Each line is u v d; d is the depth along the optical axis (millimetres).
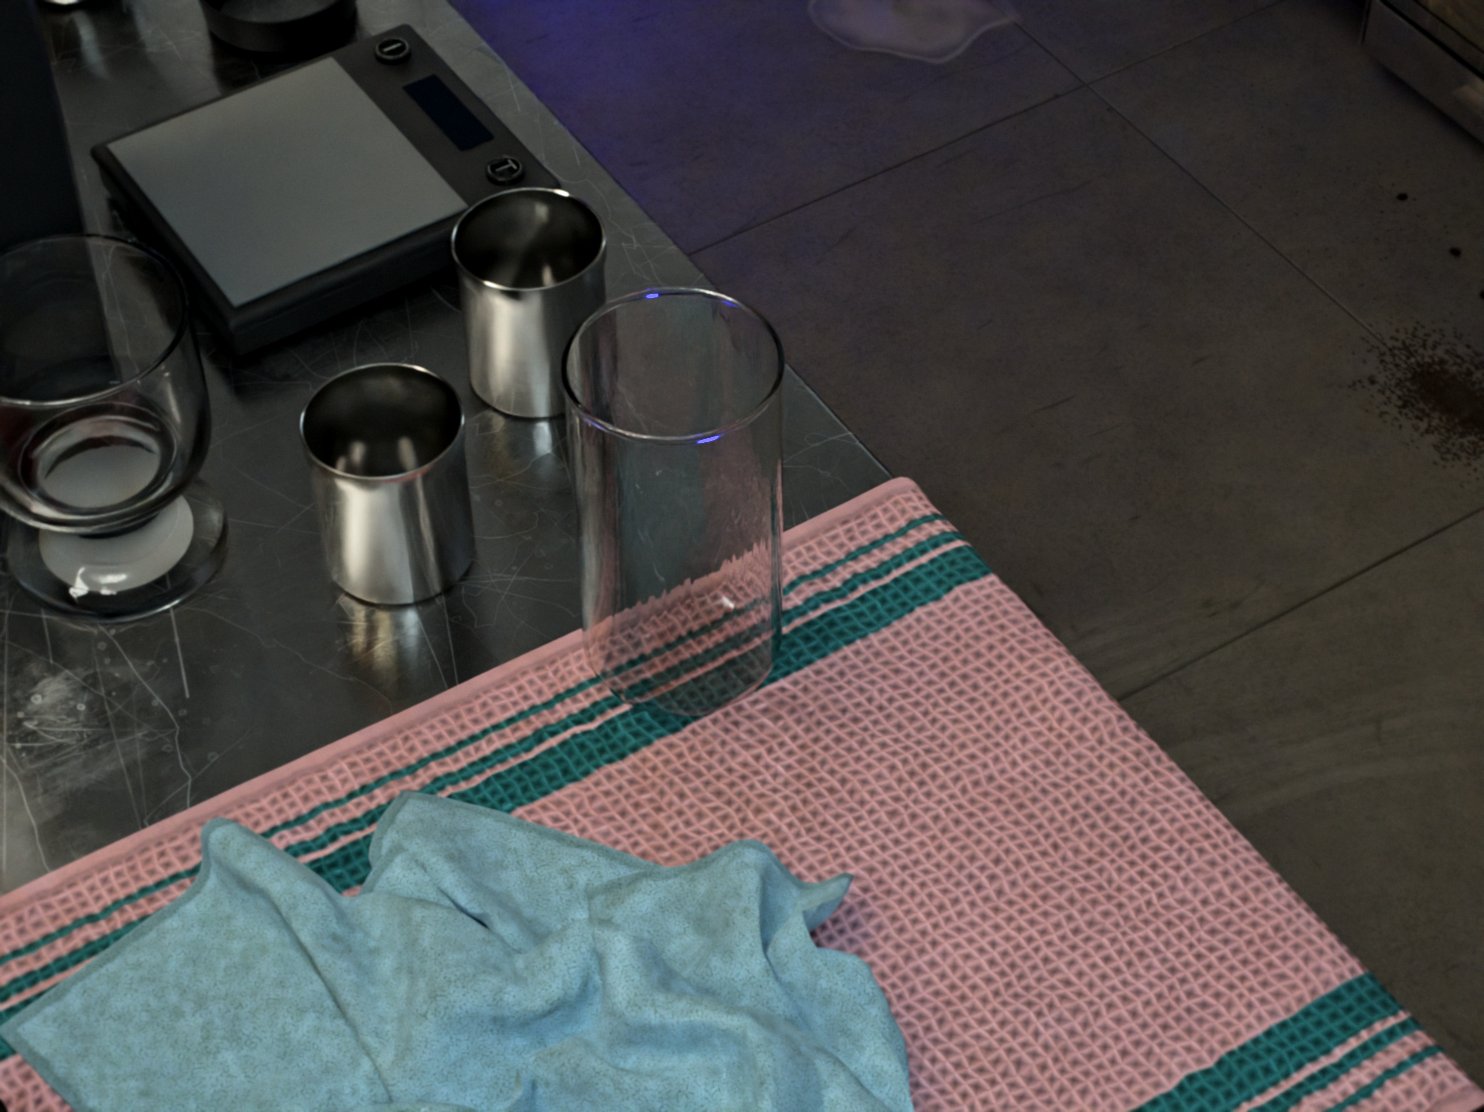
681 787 959
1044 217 2489
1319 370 2357
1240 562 2213
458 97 1175
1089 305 2412
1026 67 2631
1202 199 2504
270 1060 882
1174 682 2132
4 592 1024
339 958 882
